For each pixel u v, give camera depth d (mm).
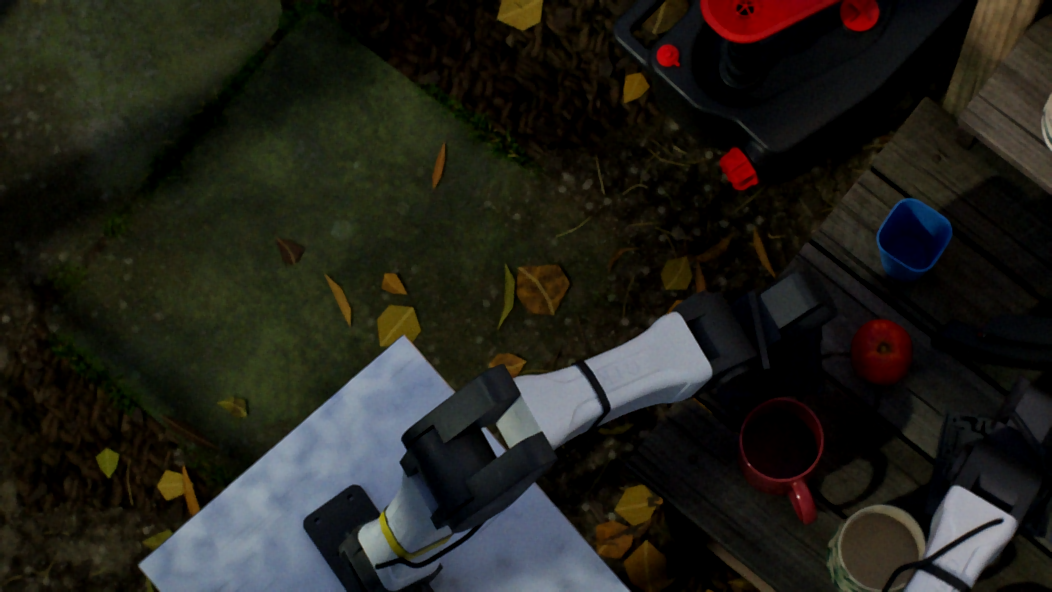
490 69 3207
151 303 3163
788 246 3113
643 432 3069
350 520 2209
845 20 3023
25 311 3174
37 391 3148
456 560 2202
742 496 2239
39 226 3203
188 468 3106
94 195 3207
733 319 1932
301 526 2221
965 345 2208
